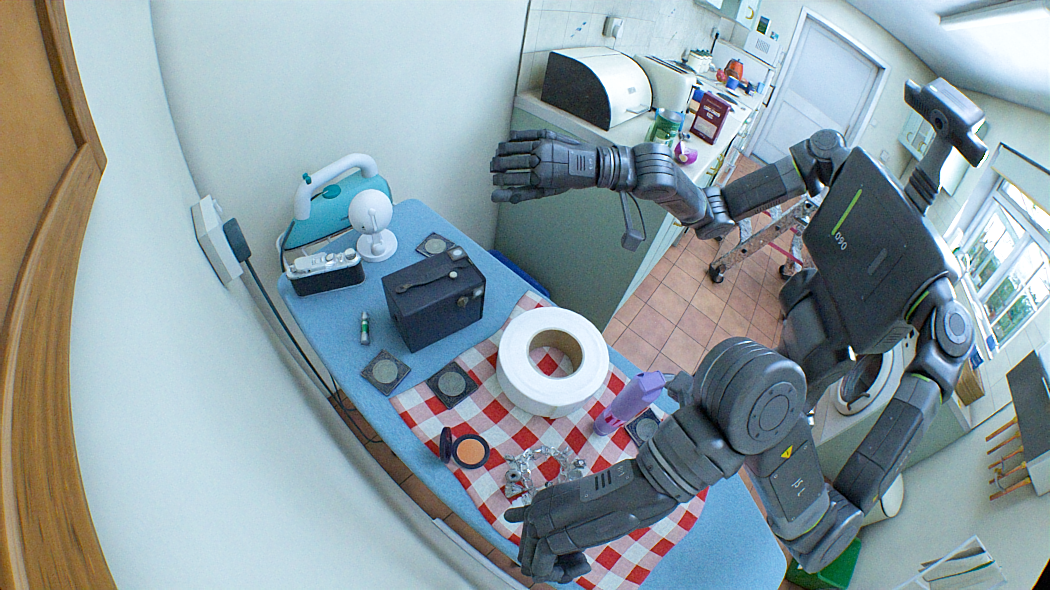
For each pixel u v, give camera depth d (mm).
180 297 151
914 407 189
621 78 984
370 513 286
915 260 252
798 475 179
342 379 476
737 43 2707
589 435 474
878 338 330
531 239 1414
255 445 143
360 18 538
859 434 916
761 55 2121
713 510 397
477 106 990
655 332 1664
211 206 330
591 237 1197
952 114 133
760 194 588
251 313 527
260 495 102
